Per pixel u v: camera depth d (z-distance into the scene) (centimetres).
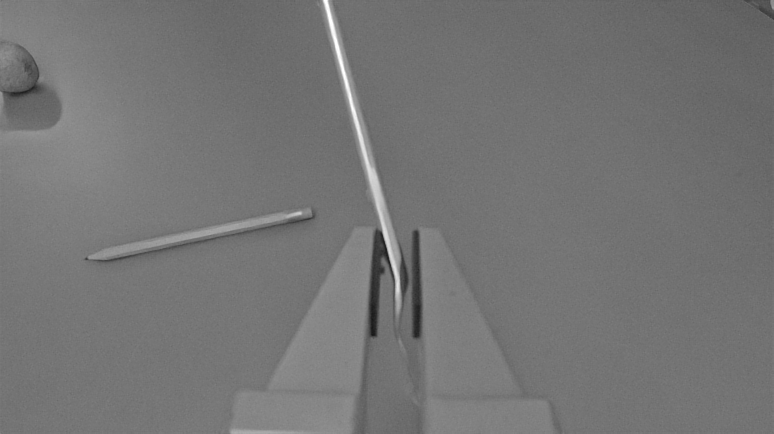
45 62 46.3
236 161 37.7
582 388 27.2
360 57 44.3
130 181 36.9
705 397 26.5
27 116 41.8
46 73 45.3
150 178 37.0
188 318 30.4
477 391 10.9
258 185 36.3
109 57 46.1
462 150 37.6
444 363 11.6
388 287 31.3
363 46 45.3
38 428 26.6
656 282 30.8
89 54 46.6
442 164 36.9
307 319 12.8
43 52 47.4
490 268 31.8
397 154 37.5
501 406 10.1
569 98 40.6
